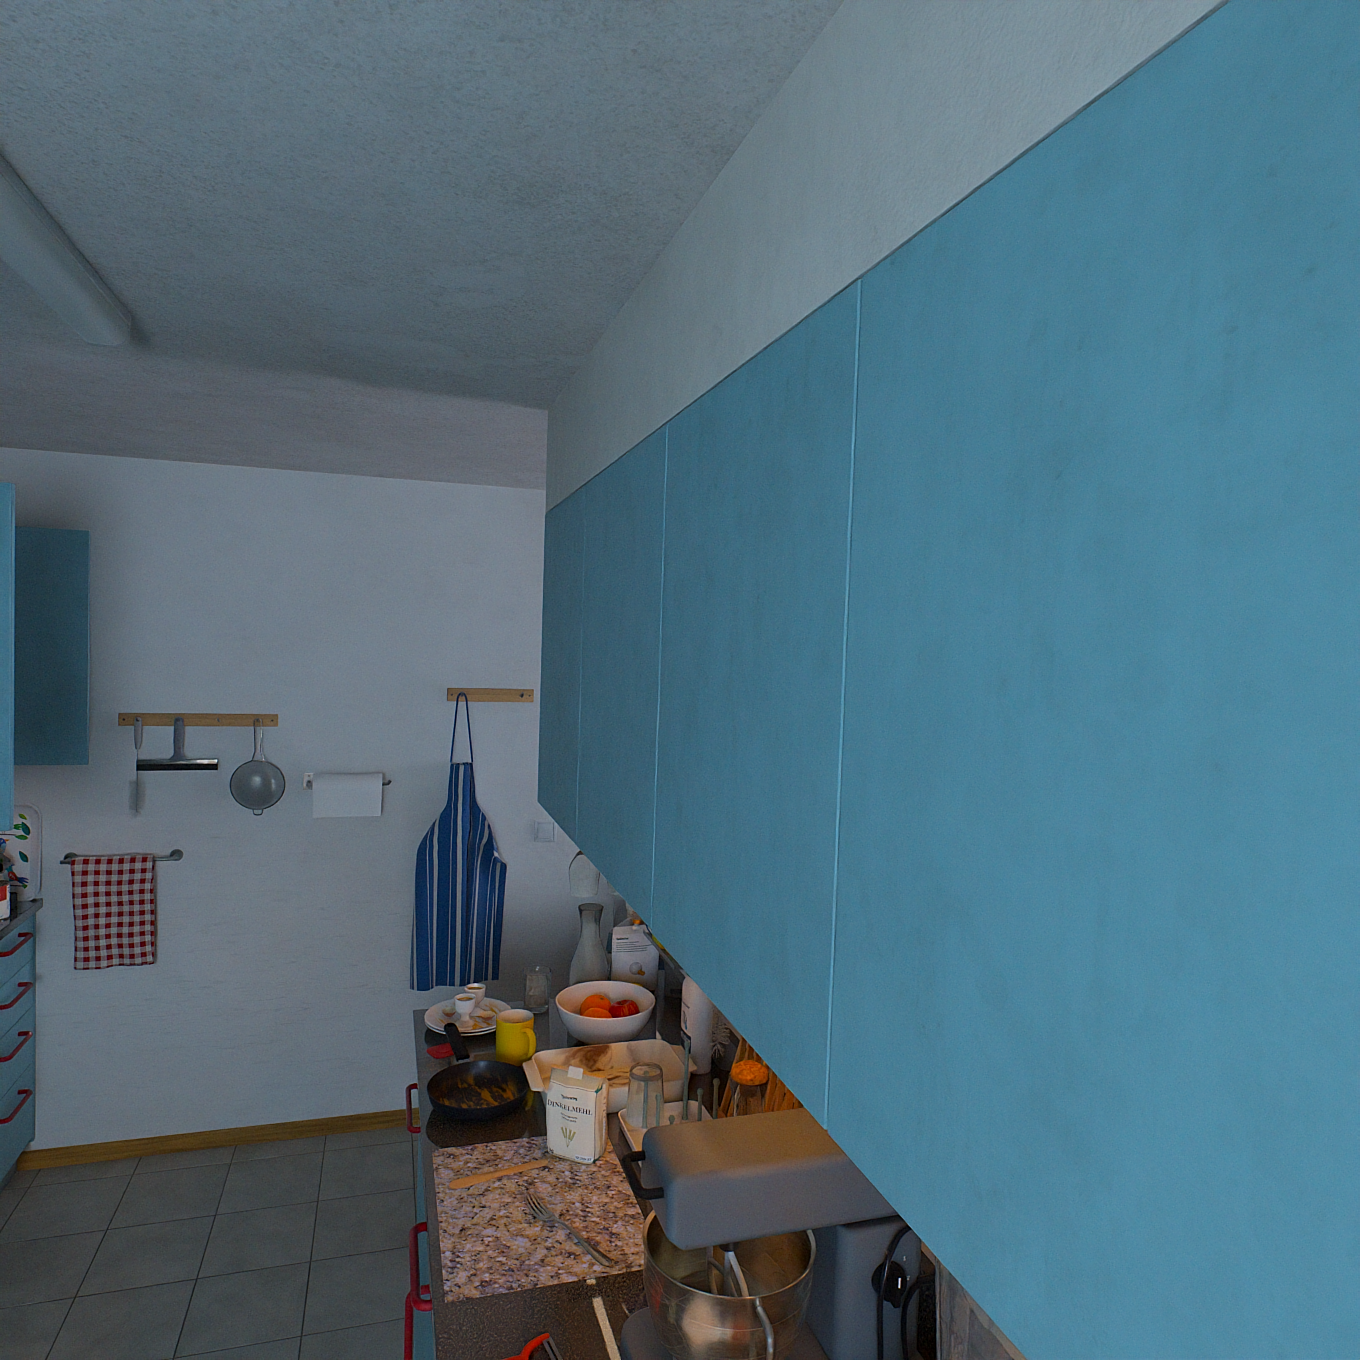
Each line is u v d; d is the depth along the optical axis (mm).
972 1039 598
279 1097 3350
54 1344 2369
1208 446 434
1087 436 510
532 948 3592
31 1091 2969
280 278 1480
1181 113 453
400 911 3441
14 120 1038
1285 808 394
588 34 858
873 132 748
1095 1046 496
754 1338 1047
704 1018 1976
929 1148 643
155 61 921
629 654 1464
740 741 999
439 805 3462
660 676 1296
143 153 1101
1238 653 417
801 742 853
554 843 3596
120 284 1528
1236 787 417
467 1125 1748
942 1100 629
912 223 688
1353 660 367
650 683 1344
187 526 3171
